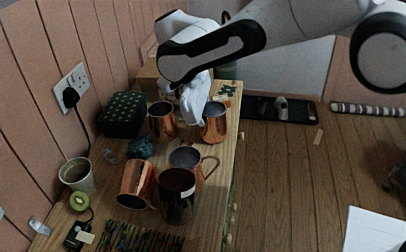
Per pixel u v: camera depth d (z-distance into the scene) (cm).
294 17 35.2
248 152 177.7
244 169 166.6
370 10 30.1
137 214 62.3
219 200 63.7
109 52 90.0
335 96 206.9
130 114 81.0
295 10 34.2
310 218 133.3
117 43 94.8
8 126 50.1
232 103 94.6
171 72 51.6
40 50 57.4
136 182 60.3
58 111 66.8
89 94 80.7
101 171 74.3
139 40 113.5
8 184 50.6
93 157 79.0
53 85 63.8
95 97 84.3
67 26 65.9
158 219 60.9
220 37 41.4
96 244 54.4
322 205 138.5
